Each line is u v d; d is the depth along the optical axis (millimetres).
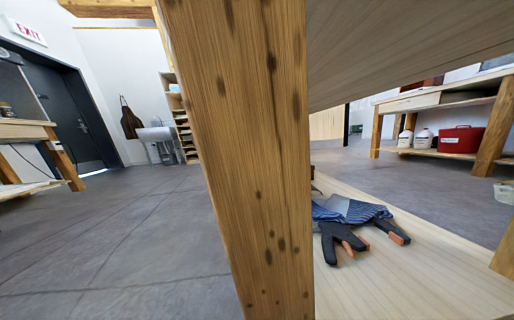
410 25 166
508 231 261
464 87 1124
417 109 1350
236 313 361
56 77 2201
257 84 76
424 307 239
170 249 593
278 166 92
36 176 1633
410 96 1345
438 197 823
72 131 2284
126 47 2481
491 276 277
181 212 891
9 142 1331
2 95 1243
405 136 1649
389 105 1561
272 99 80
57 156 1382
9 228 867
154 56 2569
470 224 597
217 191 91
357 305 249
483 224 591
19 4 1747
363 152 2398
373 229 427
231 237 103
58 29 2116
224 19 67
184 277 467
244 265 112
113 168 2767
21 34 1683
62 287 467
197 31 67
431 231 401
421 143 1535
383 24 161
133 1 2280
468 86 1099
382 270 305
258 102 79
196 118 77
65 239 716
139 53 2528
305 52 76
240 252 108
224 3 65
